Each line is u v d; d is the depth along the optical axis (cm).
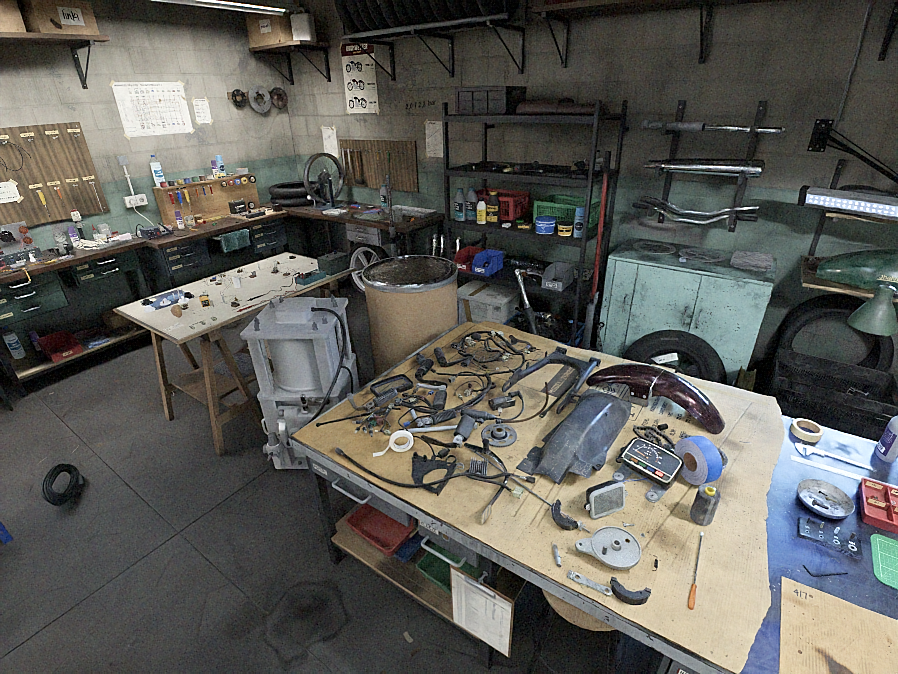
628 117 309.3
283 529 216.5
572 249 371.7
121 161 371.7
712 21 262.3
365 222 405.6
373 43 369.0
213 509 227.7
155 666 161.4
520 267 363.3
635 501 135.4
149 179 395.9
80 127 343.5
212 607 182.0
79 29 301.5
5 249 316.8
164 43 377.1
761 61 257.0
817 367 270.0
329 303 244.7
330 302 245.9
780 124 264.0
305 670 160.8
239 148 457.1
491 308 357.1
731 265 270.5
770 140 269.9
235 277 279.6
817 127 254.1
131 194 387.2
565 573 115.3
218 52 415.6
